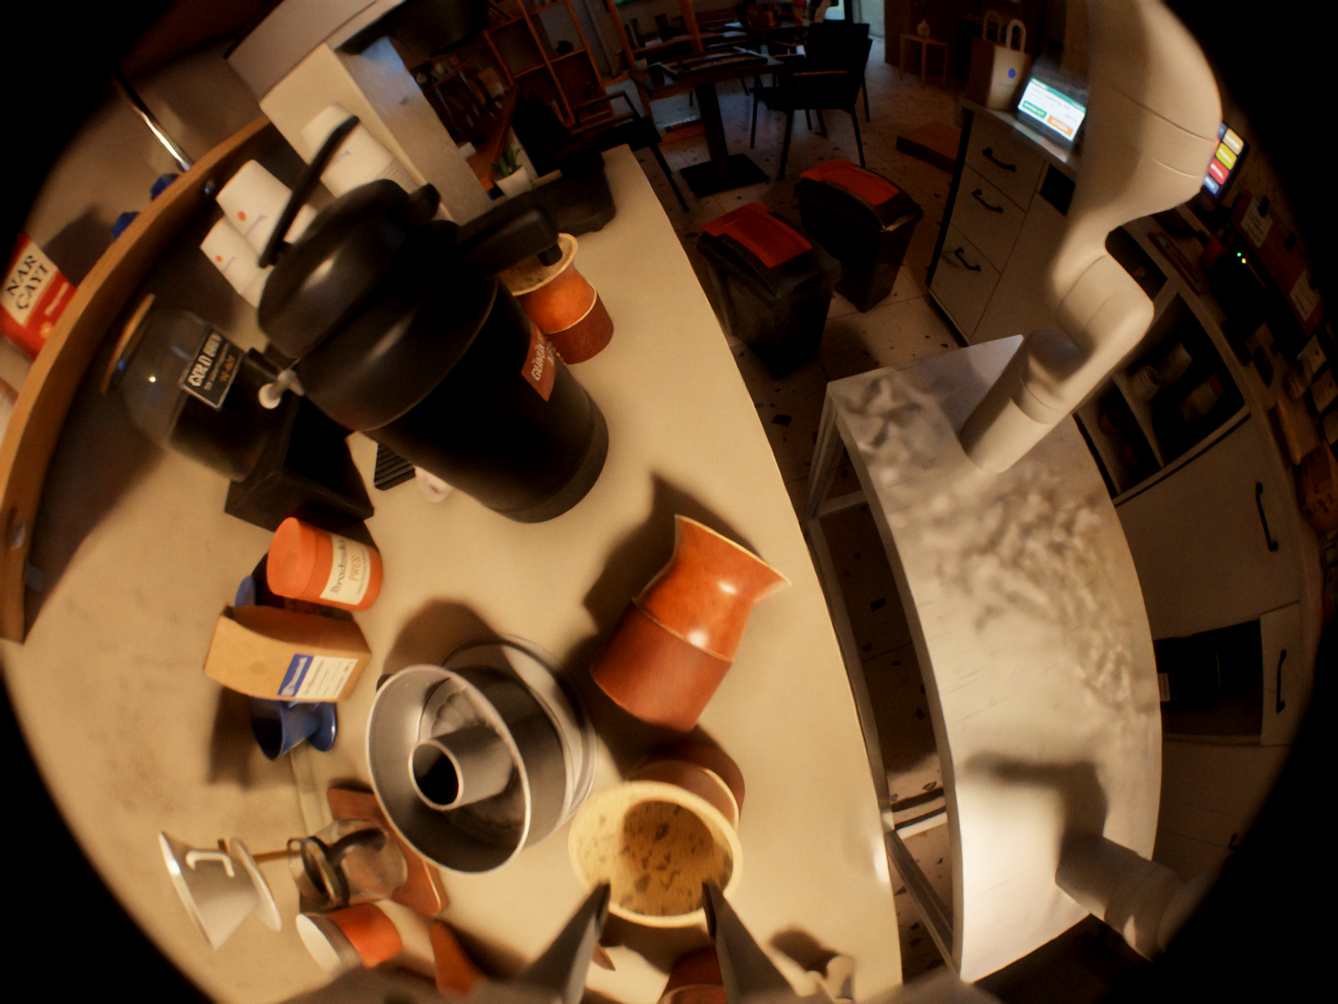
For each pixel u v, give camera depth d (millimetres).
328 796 310
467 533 420
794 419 1350
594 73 1908
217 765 213
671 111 2744
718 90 2817
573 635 349
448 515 436
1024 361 301
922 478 470
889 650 1004
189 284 304
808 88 1662
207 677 262
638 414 421
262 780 268
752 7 2359
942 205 1595
